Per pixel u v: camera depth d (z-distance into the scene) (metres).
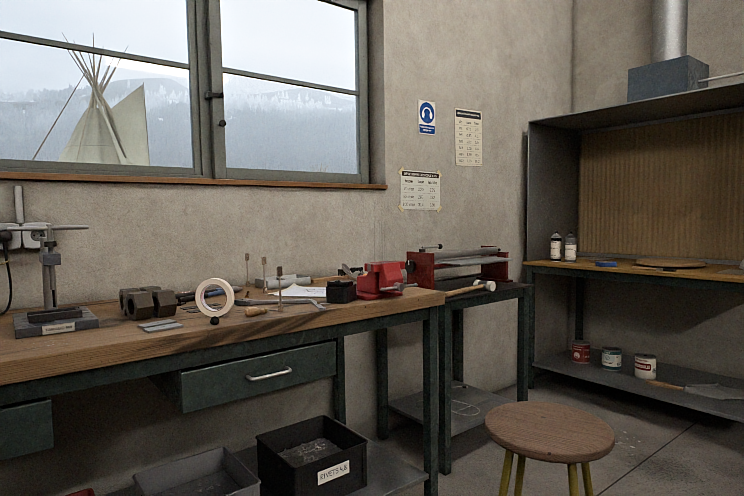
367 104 2.562
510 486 2.058
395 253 2.564
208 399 1.270
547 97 3.358
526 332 2.478
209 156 2.060
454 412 2.396
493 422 1.266
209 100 2.048
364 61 2.495
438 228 2.755
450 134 2.778
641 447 2.380
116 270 1.743
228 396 1.303
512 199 3.169
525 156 3.234
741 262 2.611
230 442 2.044
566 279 3.628
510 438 1.178
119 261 1.748
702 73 2.773
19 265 1.567
